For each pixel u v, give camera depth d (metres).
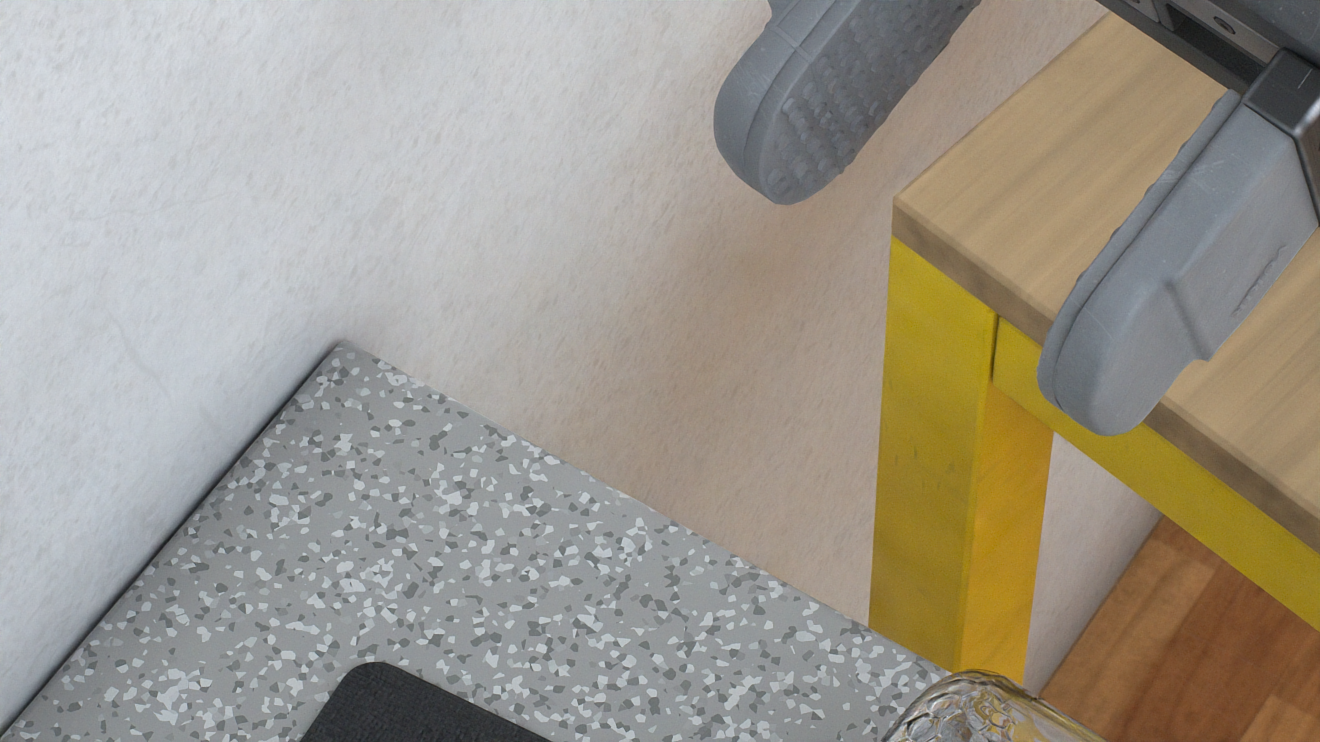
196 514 0.950
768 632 0.926
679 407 1.237
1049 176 0.987
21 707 0.923
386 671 0.921
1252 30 0.590
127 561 0.938
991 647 1.136
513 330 1.086
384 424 0.964
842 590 1.498
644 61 1.080
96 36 0.811
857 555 1.494
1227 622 1.912
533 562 0.939
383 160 0.961
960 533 1.069
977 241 0.976
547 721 0.913
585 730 0.911
